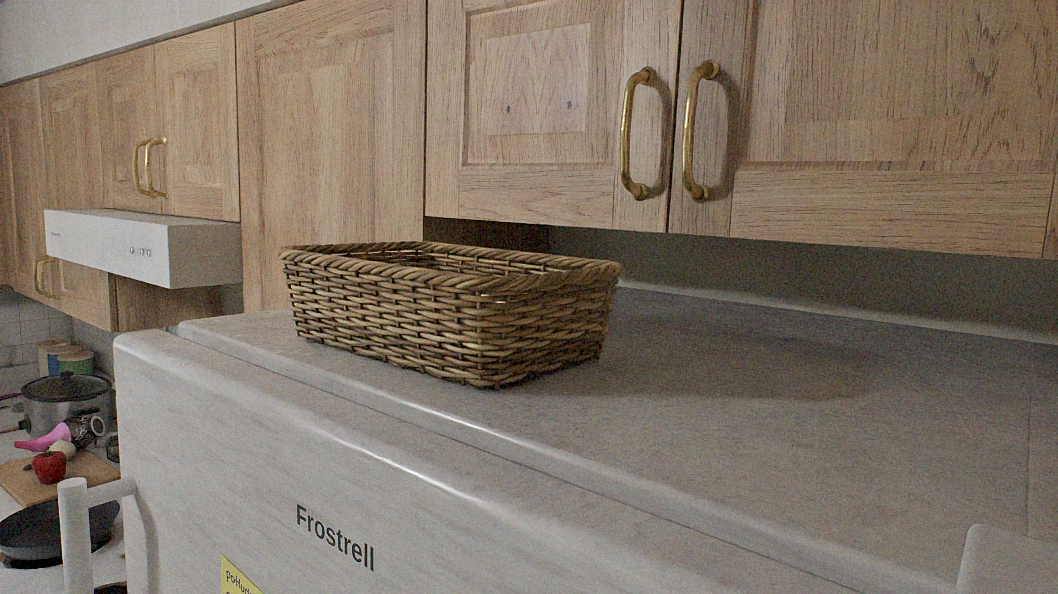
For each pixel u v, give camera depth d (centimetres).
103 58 169.3
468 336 45.7
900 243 56.5
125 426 62.0
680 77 67.9
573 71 76.5
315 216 113.2
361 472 37.9
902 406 47.5
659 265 106.9
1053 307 75.2
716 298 101.2
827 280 90.6
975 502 32.1
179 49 140.0
